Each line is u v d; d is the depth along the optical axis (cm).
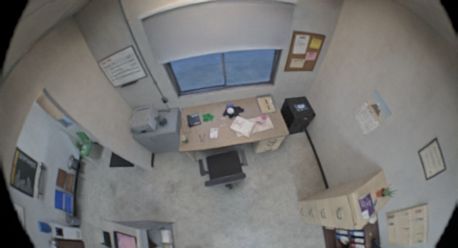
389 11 35.3
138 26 91.6
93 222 126.2
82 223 110.6
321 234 141.1
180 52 128.3
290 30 122.5
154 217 167.6
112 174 204.8
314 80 200.5
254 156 235.0
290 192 193.9
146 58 124.8
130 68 126.4
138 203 178.5
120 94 153.7
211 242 150.4
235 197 195.1
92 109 98.0
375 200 62.5
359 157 119.3
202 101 204.3
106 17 66.6
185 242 147.3
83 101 83.4
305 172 211.4
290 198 188.0
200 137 175.9
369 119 102.6
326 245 121.2
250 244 147.8
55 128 129.9
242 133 174.0
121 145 146.3
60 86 49.0
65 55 47.8
